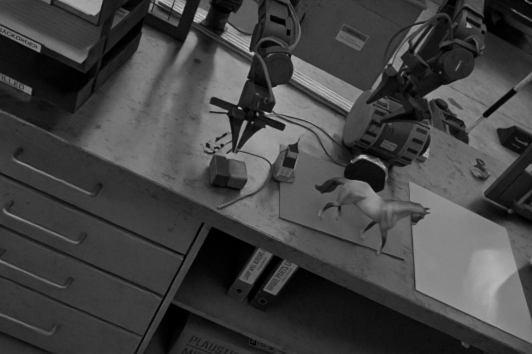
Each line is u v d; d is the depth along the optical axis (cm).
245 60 154.0
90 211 117.6
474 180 160.7
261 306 145.5
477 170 166.5
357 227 119.1
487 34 685.0
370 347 153.9
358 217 122.0
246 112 109.0
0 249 131.7
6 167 114.2
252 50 108.0
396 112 113.1
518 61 654.2
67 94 110.0
